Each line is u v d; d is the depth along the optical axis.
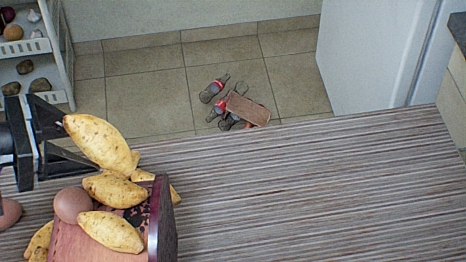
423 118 1.403
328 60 2.424
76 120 0.820
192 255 1.200
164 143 1.362
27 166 0.753
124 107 2.531
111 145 0.831
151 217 0.897
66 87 2.403
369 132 1.379
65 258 1.009
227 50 2.724
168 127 2.469
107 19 2.585
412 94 1.804
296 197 1.279
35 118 0.773
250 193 1.285
